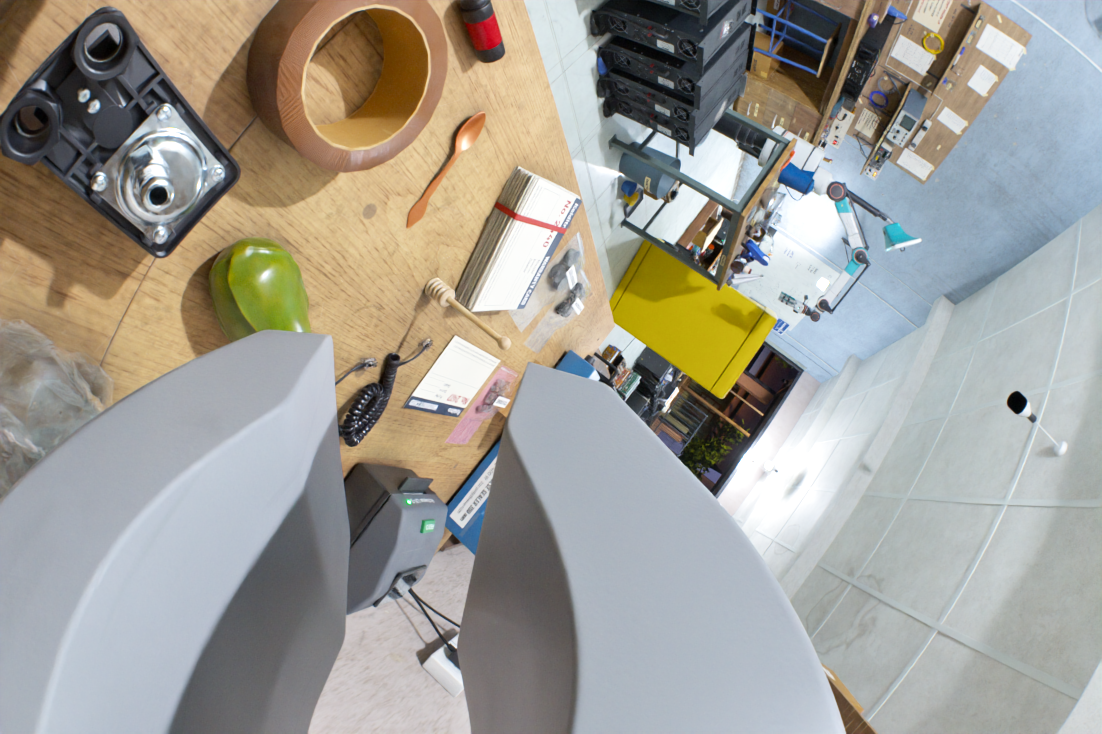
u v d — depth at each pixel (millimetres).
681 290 3569
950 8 1670
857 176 3708
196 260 218
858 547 3132
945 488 2422
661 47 1473
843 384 6442
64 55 72
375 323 401
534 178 418
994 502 1801
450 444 720
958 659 1340
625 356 5981
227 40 156
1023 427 1861
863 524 3313
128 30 76
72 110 86
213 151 150
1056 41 1190
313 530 59
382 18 206
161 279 202
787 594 3645
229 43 158
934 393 3404
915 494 2783
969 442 2421
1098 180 1523
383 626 729
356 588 463
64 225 134
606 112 1975
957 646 1408
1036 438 1686
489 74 319
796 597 3546
